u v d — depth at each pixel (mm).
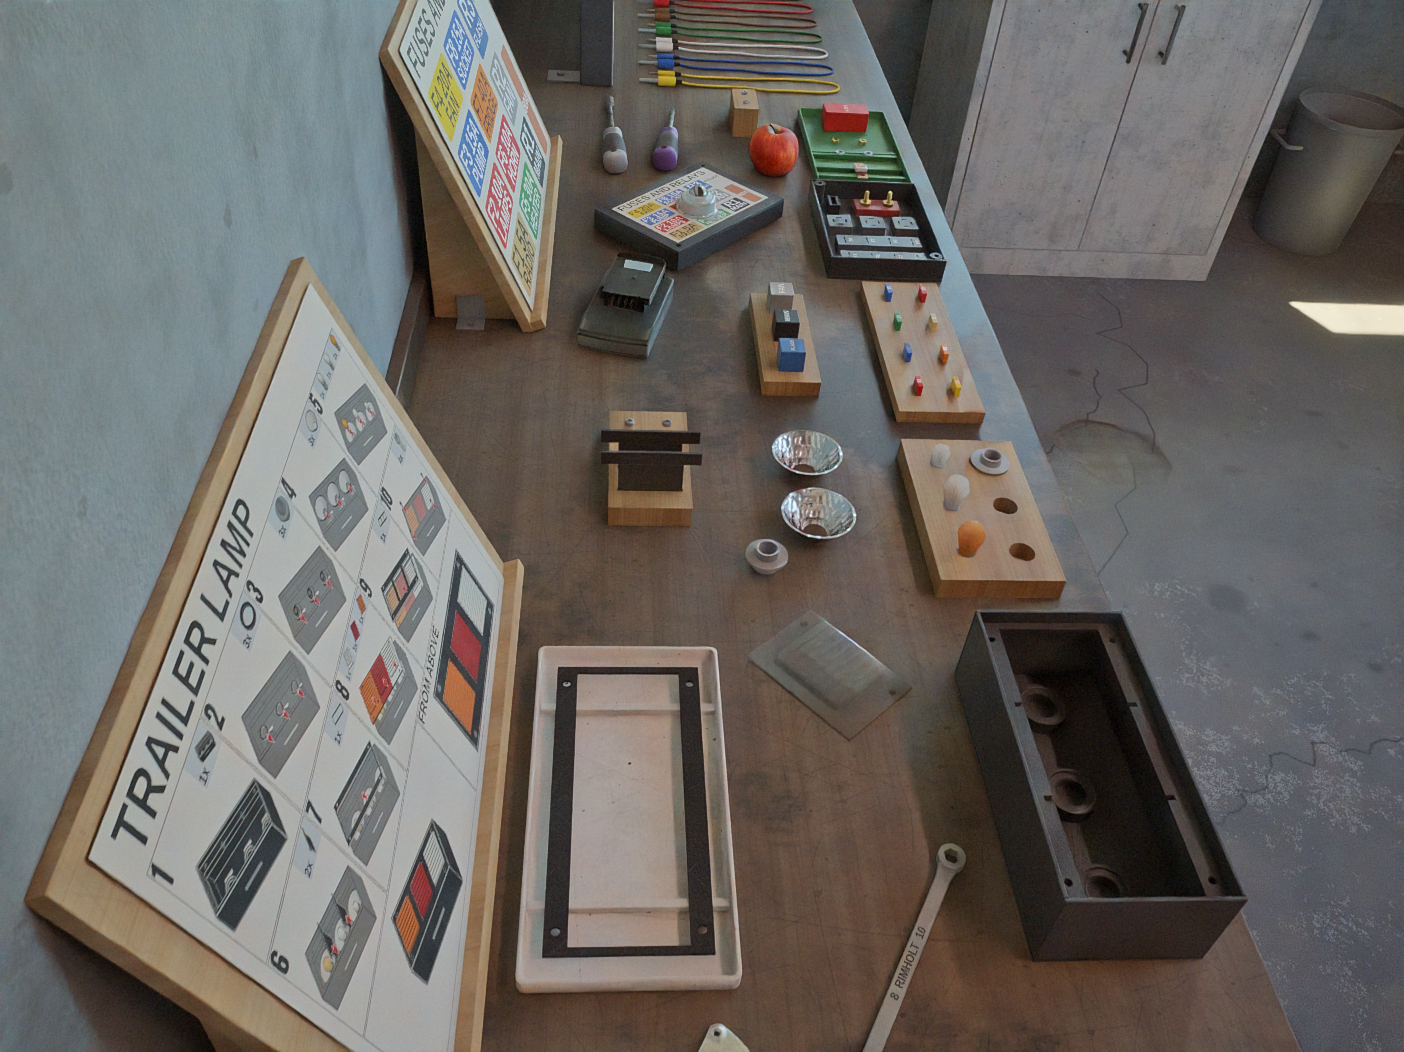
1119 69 2796
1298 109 3225
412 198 1205
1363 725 2064
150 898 462
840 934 743
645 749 837
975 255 3133
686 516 1012
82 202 456
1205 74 2816
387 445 792
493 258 1168
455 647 812
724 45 1881
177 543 554
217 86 609
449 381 1157
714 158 1573
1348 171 3182
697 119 1664
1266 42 2769
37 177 420
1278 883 1813
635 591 958
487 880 737
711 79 1777
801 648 923
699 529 1019
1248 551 2392
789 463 1088
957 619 958
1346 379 2900
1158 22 2723
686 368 1200
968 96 2845
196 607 540
